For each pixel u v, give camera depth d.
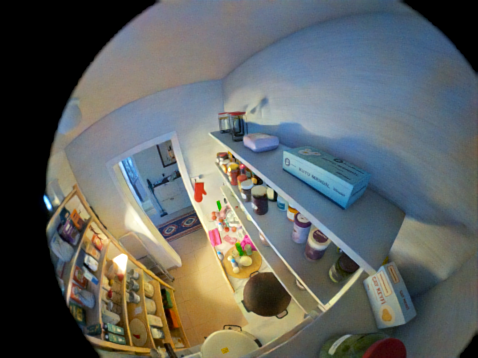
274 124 0.644
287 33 0.276
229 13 0.119
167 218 2.878
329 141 0.431
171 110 0.888
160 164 2.457
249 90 0.698
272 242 0.580
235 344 0.551
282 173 0.407
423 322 0.135
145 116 0.734
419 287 0.253
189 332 1.139
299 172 0.363
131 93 0.392
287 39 0.307
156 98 0.709
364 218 0.267
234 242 1.494
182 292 1.618
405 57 0.102
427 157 0.188
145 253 1.403
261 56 0.467
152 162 2.288
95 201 0.616
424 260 0.241
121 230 1.011
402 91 0.167
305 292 0.660
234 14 0.129
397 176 0.279
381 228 0.243
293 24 0.208
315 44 0.254
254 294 0.965
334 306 0.328
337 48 0.217
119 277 0.603
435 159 0.171
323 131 0.432
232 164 0.881
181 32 0.132
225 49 0.376
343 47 0.203
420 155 0.203
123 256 0.813
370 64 0.186
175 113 0.934
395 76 0.157
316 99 0.389
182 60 0.347
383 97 0.217
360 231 0.239
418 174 0.224
